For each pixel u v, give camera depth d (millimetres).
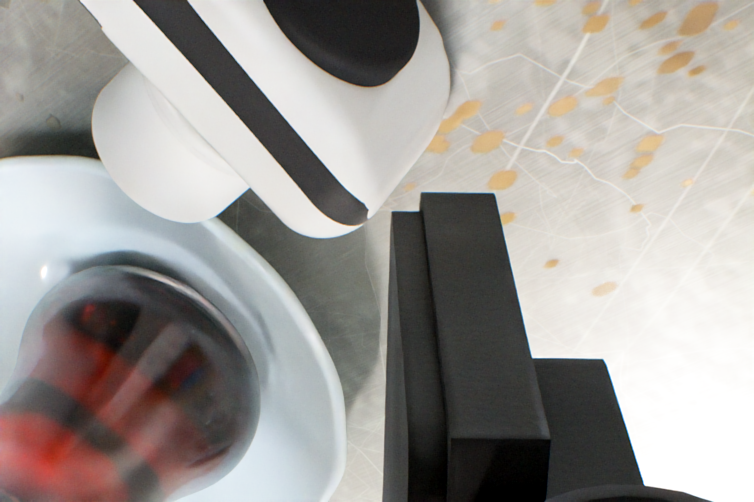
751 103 288
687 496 88
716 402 329
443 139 317
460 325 101
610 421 108
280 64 272
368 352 359
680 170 301
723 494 343
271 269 333
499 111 309
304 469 369
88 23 335
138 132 300
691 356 325
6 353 392
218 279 359
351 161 278
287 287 334
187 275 362
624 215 311
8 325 388
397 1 285
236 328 365
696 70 287
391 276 120
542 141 309
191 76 280
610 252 318
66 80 347
